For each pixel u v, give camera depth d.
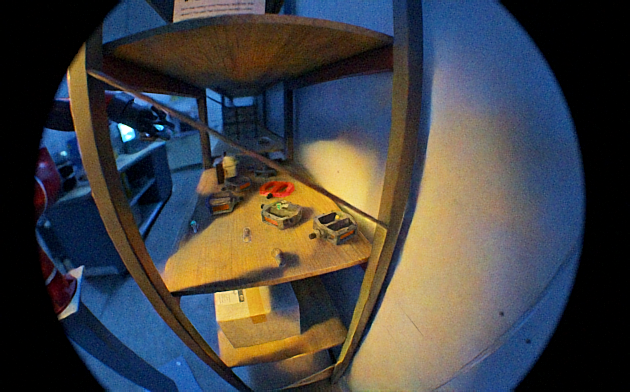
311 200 0.658
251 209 0.602
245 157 2.766
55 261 1.269
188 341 0.336
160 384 0.586
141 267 0.231
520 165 0.151
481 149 0.203
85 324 0.327
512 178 0.165
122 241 0.205
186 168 4.302
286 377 0.822
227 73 0.505
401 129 0.273
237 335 0.534
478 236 0.223
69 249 1.023
